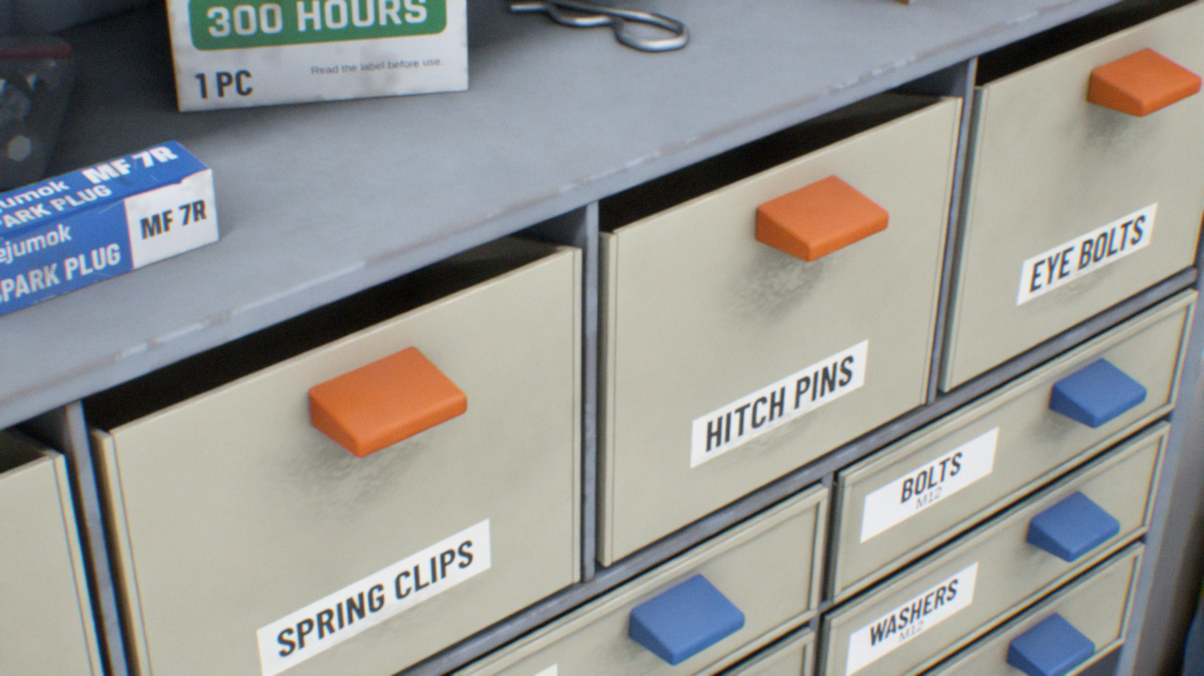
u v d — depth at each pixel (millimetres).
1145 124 992
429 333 729
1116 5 1066
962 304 955
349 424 688
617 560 875
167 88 810
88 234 667
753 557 927
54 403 632
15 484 636
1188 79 940
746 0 895
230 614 726
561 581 846
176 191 683
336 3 777
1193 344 1130
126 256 681
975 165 910
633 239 779
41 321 657
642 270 791
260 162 755
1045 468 1075
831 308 886
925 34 865
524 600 835
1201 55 998
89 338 649
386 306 877
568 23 865
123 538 676
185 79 783
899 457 967
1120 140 983
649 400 830
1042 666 1126
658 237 788
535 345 769
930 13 885
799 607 973
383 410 695
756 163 1000
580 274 768
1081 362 1049
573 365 790
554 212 743
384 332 713
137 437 660
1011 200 943
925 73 854
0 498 634
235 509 704
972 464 1021
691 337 830
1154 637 1959
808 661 997
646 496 859
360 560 759
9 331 652
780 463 914
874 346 922
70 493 653
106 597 685
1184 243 1074
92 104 797
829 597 990
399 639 794
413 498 762
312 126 782
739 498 915
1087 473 1105
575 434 809
